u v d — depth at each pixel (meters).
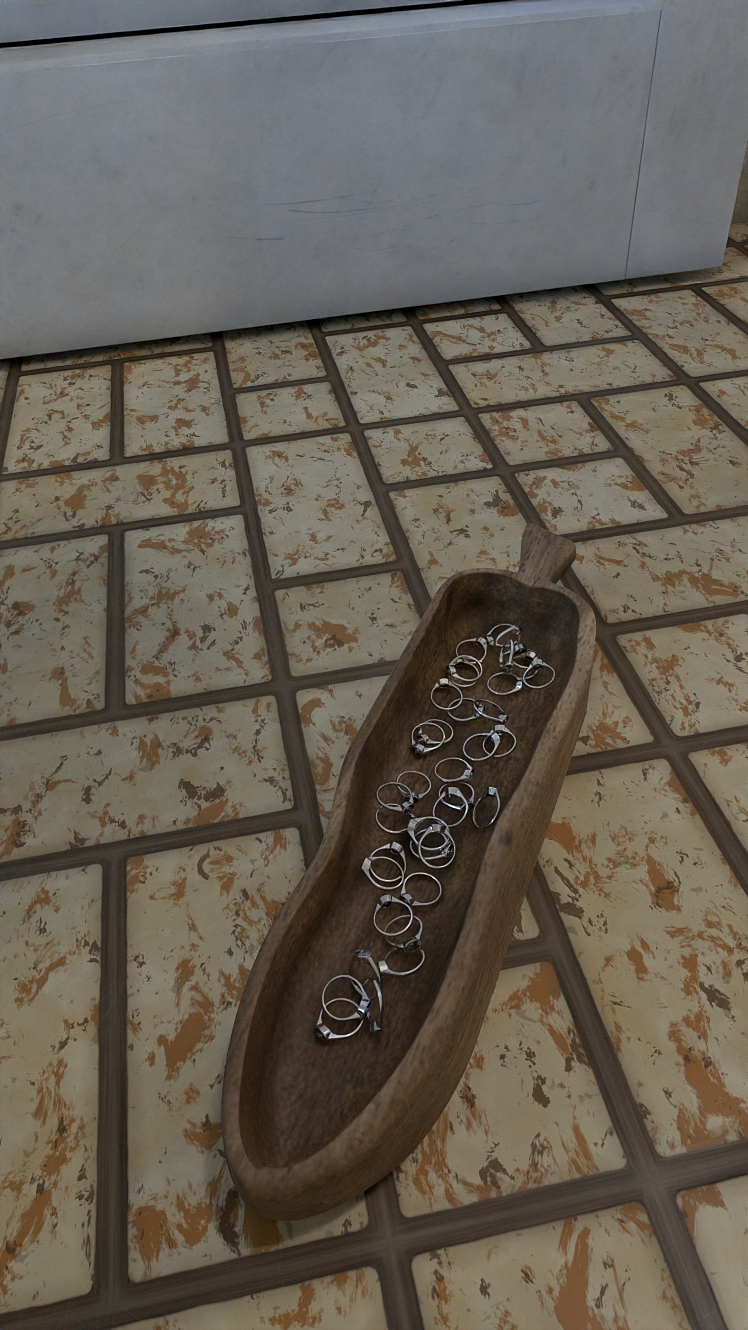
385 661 0.578
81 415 0.845
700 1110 0.371
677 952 0.422
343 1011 0.400
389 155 0.860
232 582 0.646
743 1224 0.341
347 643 0.592
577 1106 0.374
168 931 0.444
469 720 0.519
